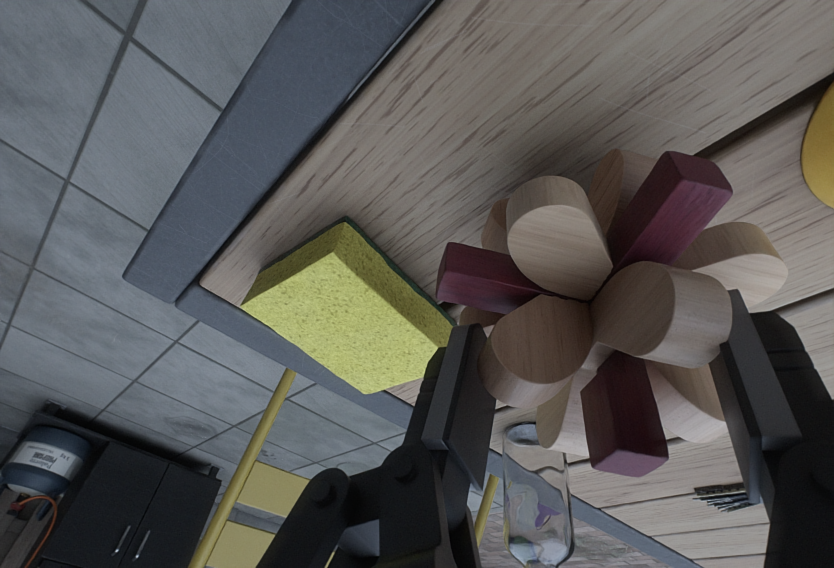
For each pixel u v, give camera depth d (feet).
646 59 0.390
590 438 0.330
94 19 2.723
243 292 0.703
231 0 2.561
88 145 3.430
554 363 0.329
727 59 0.382
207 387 6.241
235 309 0.744
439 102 0.442
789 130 0.421
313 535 0.281
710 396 0.337
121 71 2.953
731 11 0.356
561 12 0.372
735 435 0.269
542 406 0.434
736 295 0.292
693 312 0.266
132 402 6.951
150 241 0.641
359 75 0.433
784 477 0.201
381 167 0.505
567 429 0.383
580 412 0.382
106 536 6.913
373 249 0.579
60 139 3.417
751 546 1.331
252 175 0.534
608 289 0.353
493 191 0.511
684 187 0.290
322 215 0.568
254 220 0.590
